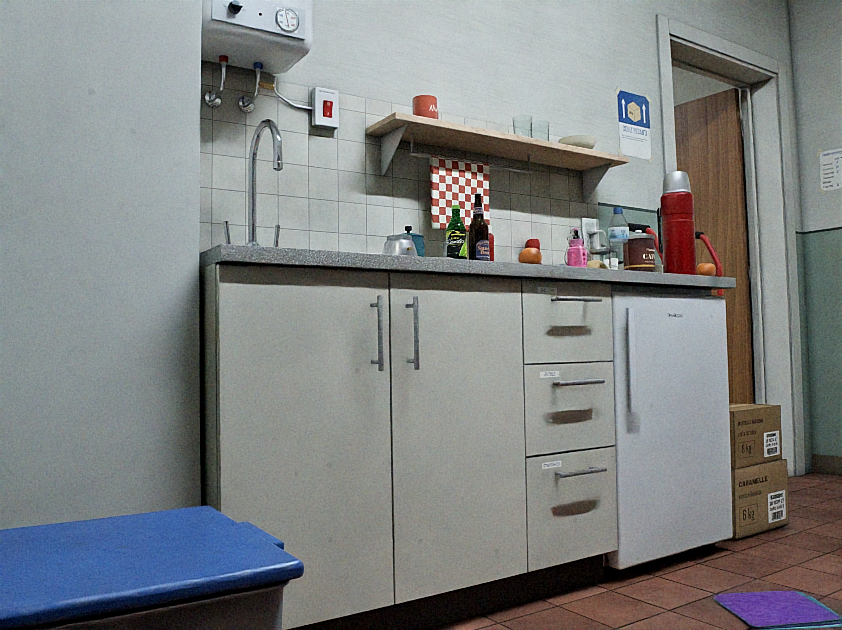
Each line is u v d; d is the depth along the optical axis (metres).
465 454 1.750
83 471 1.363
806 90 3.723
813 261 3.690
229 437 1.437
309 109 2.203
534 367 1.885
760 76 3.672
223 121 2.061
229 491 1.431
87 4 1.410
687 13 3.300
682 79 4.392
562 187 2.781
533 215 2.691
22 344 1.318
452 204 2.387
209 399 1.482
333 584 1.541
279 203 2.143
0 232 1.308
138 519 0.867
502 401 1.821
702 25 3.359
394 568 1.627
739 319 3.790
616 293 2.071
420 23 2.466
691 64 3.514
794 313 3.624
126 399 1.415
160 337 1.457
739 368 3.784
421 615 1.726
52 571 0.656
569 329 1.961
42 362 1.335
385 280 1.654
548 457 1.895
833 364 3.594
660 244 2.355
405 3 2.436
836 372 3.580
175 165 1.492
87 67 1.405
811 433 3.683
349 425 1.584
